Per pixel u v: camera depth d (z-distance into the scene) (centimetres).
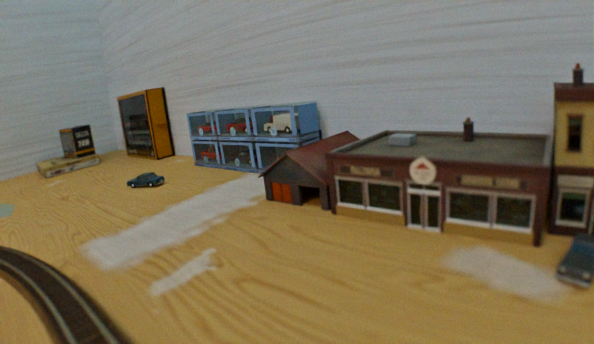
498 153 24.5
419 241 23.2
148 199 40.2
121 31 75.6
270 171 34.3
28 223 34.4
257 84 49.8
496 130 31.1
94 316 15.8
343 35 39.0
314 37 41.6
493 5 28.1
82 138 69.5
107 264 23.6
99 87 86.9
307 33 42.1
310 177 31.3
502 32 28.3
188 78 60.7
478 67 30.7
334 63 40.8
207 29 54.1
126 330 16.0
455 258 20.3
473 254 20.3
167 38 62.5
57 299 17.9
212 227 29.8
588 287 14.6
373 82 38.3
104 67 87.5
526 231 19.9
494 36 28.9
